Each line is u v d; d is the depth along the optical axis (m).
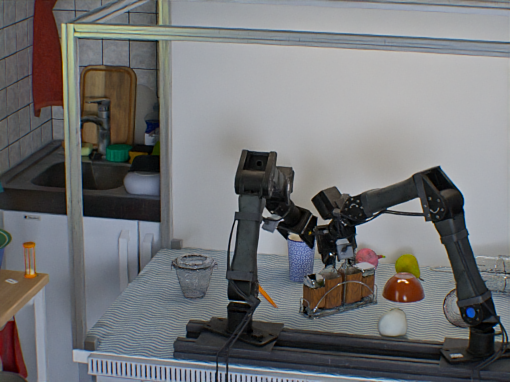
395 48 2.812
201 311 3.446
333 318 3.407
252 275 3.136
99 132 4.502
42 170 4.329
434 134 3.687
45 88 4.448
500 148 3.657
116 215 4.041
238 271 3.146
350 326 3.355
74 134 3.029
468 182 3.705
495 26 3.564
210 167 3.859
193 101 3.813
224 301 3.518
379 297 3.556
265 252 3.897
